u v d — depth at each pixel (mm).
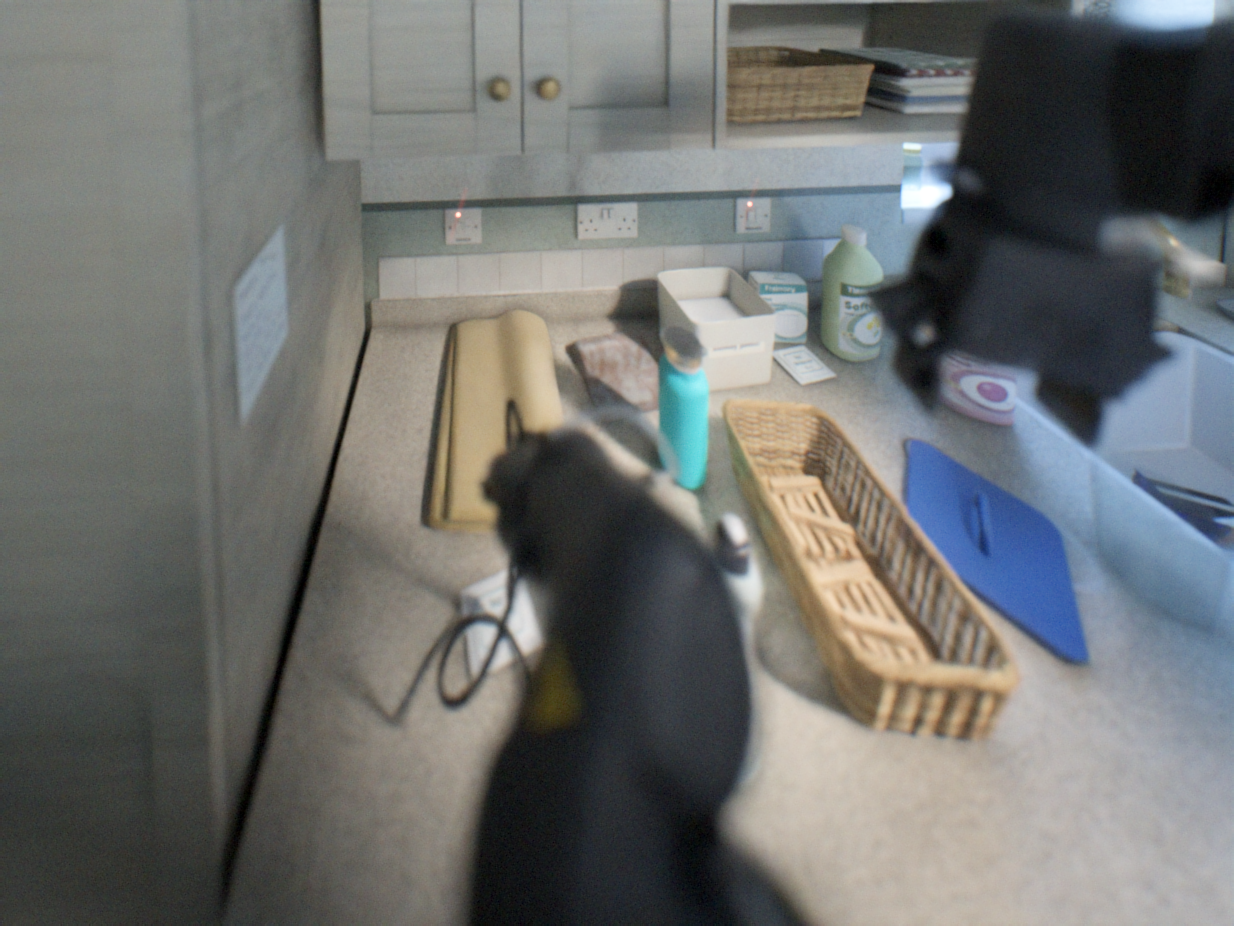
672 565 170
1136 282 233
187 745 347
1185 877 337
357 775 385
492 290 905
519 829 137
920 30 802
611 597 165
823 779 380
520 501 268
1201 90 190
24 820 353
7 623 343
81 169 328
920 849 349
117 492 342
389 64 574
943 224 275
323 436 627
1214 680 430
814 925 138
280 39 499
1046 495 585
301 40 565
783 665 443
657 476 294
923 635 450
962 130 274
